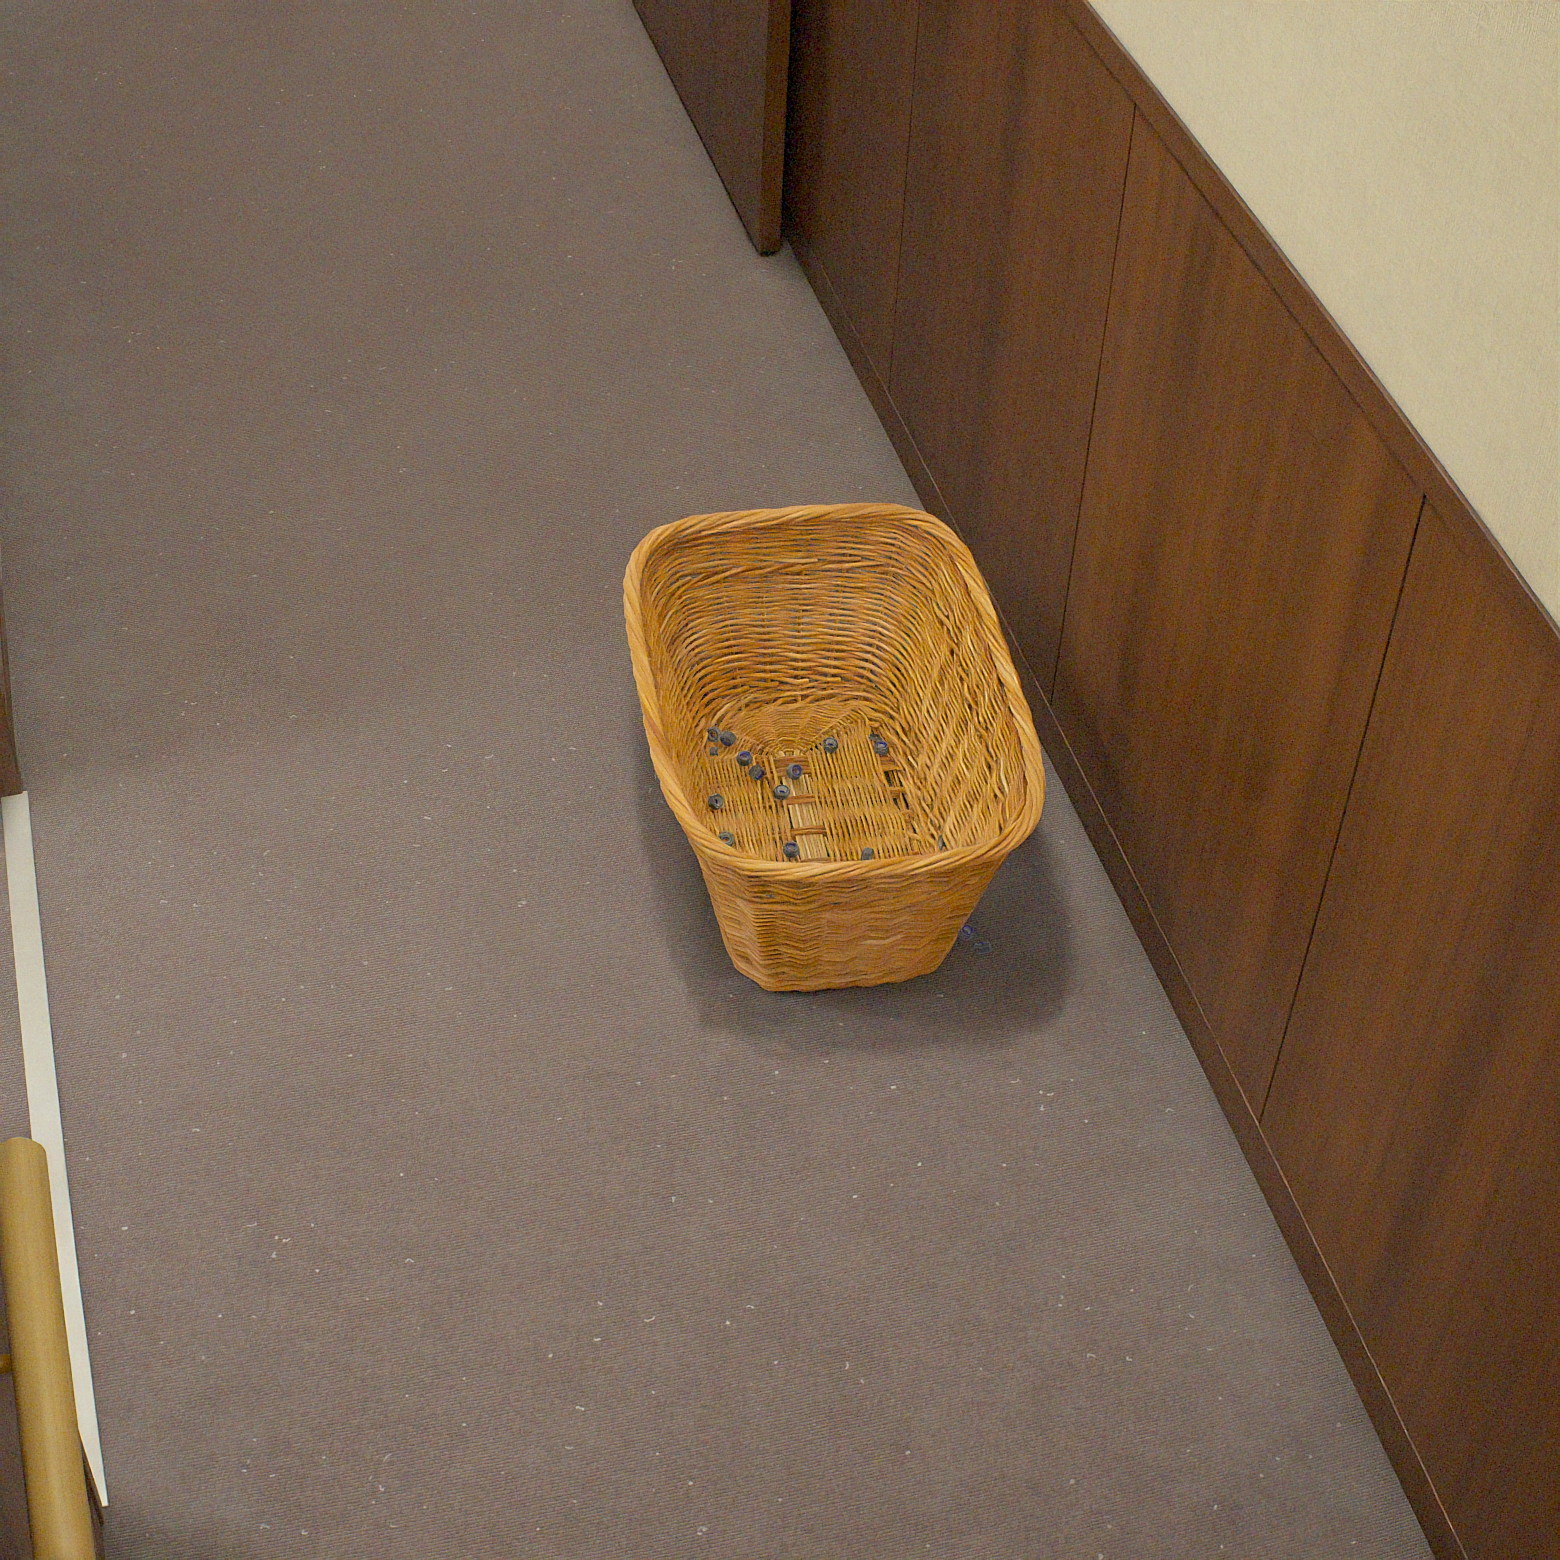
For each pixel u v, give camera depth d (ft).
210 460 11.226
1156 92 7.947
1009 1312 8.202
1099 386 8.891
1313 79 6.921
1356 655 7.271
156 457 11.234
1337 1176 7.946
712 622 9.965
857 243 11.471
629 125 13.392
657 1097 8.787
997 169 9.520
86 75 13.702
